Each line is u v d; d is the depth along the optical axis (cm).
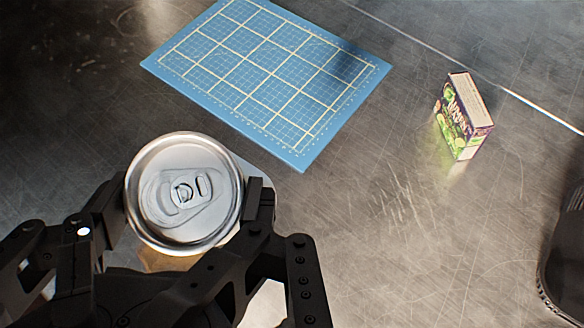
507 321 43.4
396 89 59.1
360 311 44.3
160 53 62.6
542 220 49.0
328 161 53.4
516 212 49.6
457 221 49.2
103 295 14.1
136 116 57.2
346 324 43.6
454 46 63.3
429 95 58.6
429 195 50.9
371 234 48.5
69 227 16.8
